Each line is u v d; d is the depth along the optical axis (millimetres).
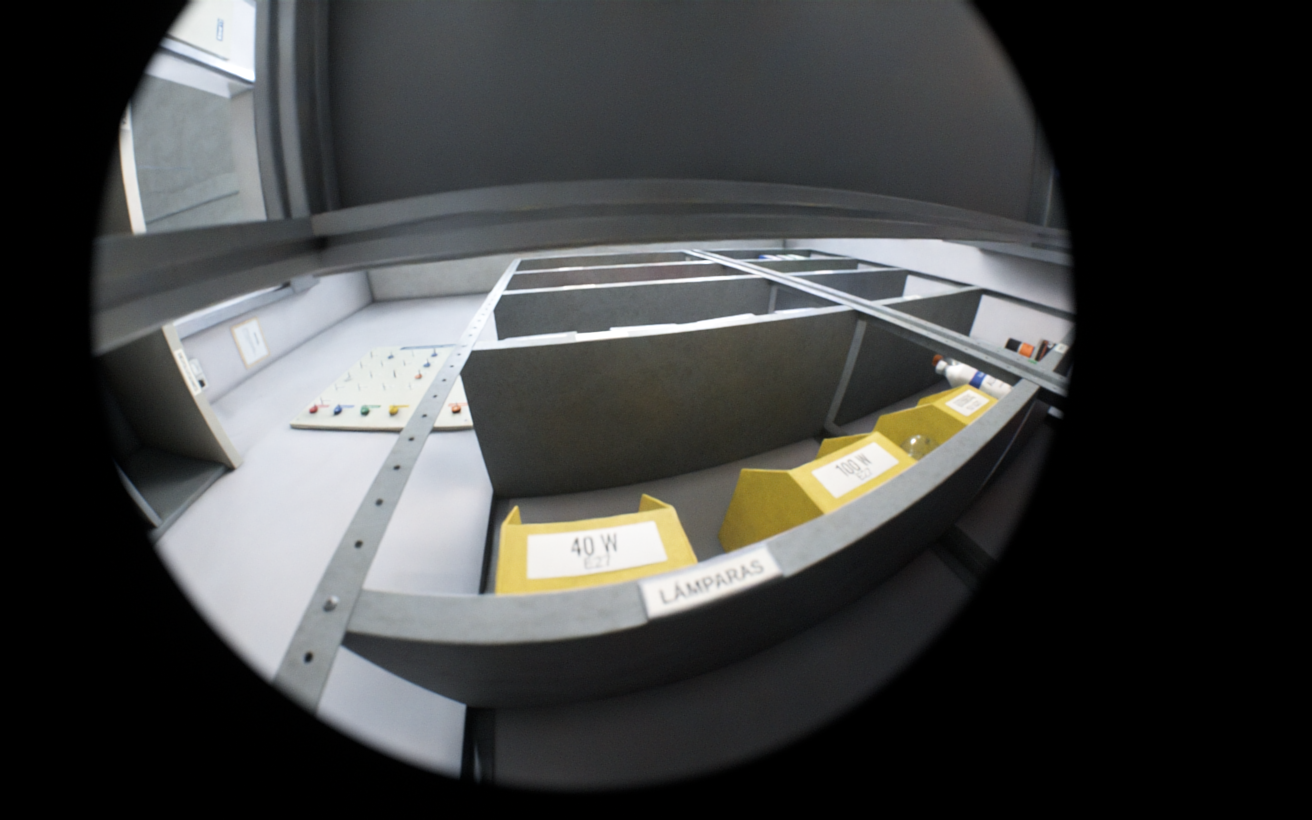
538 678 147
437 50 181
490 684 150
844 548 132
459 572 429
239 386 962
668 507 221
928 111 241
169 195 2224
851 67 217
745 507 296
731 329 530
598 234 202
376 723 171
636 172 233
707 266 1194
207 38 586
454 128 204
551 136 216
